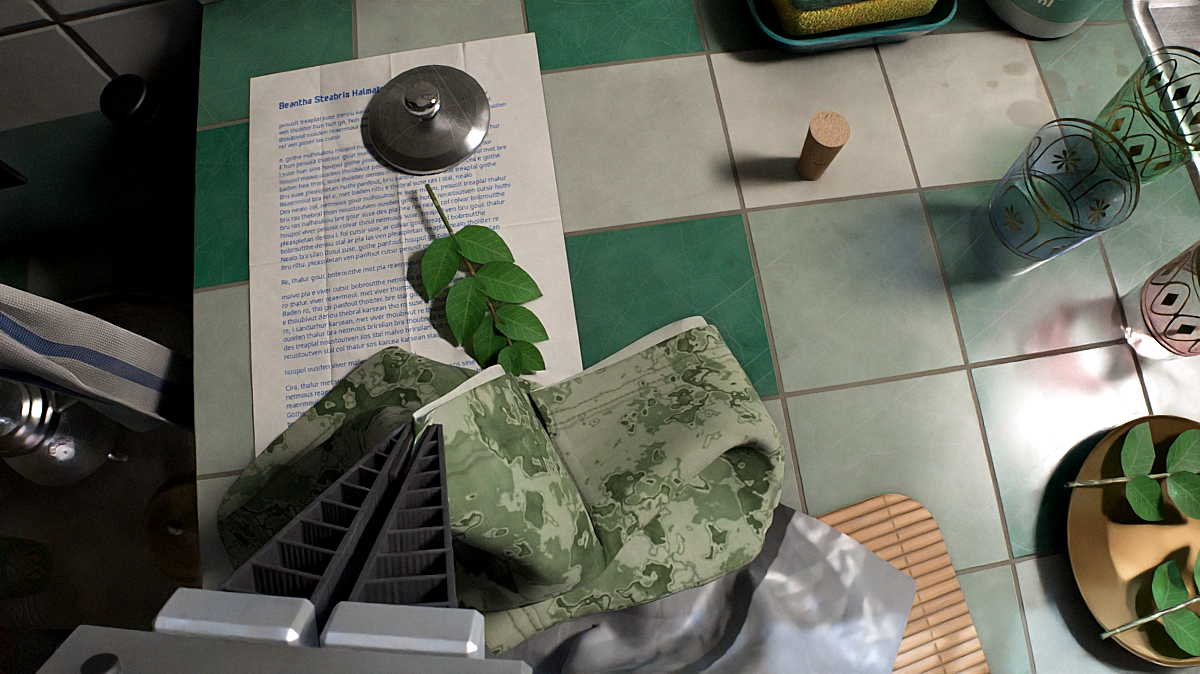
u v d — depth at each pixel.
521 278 0.400
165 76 0.534
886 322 0.402
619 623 0.349
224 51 0.449
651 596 0.339
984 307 0.404
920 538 0.371
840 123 0.381
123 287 0.731
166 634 0.125
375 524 0.194
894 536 0.371
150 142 0.483
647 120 0.433
